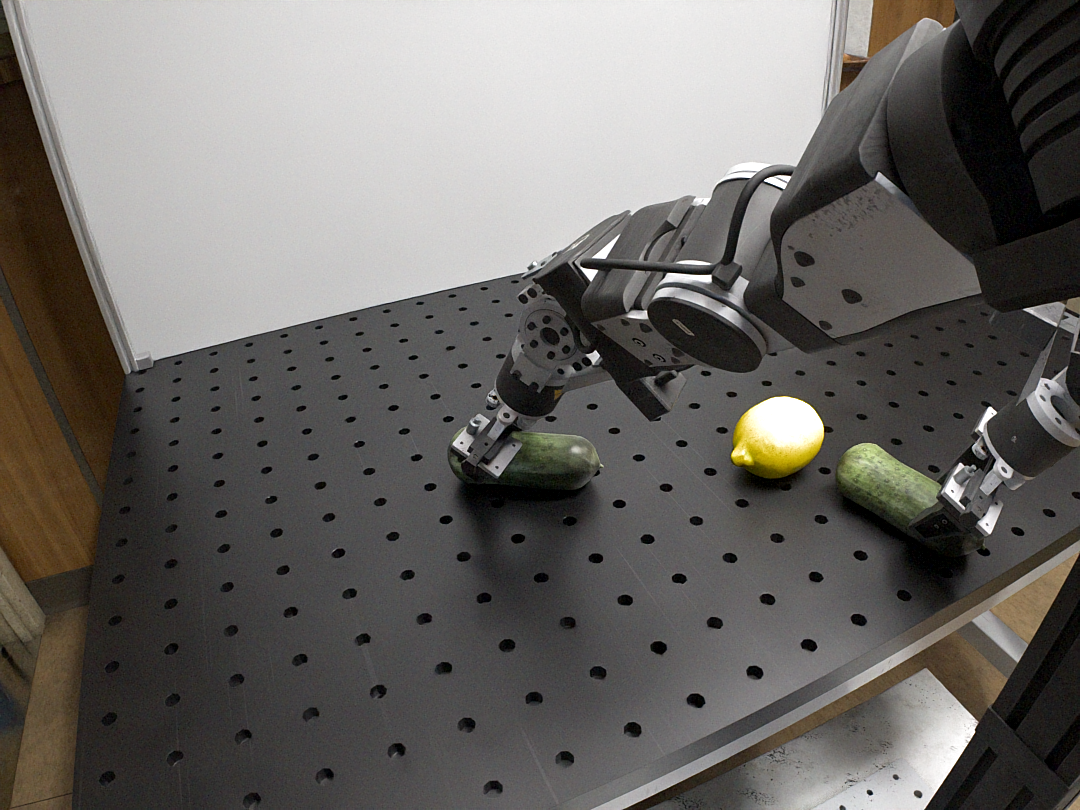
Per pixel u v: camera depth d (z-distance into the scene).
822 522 0.619
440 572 0.583
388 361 0.887
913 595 0.531
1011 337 0.868
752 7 1.022
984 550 0.568
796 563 0.570
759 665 0.489
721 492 0.649
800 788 0.657
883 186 0.176
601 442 0.724
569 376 0.552
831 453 0.688
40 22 0.674
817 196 0.197
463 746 0.449
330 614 0.548
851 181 0.182
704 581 0.560
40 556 1.410
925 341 0.868
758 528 0.607
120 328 0.867
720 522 0.616
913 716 0.711
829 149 0.195
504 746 0.448
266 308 0.960
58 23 0.683
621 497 0.651
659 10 0.969
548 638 0.522
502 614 0.543
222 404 0.822
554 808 0.413
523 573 0.578
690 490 0.654
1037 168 0.131
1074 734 0.325
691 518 0.625
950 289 0.198
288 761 0.440
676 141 1.092
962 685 1.231
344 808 0.413
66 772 1.146
